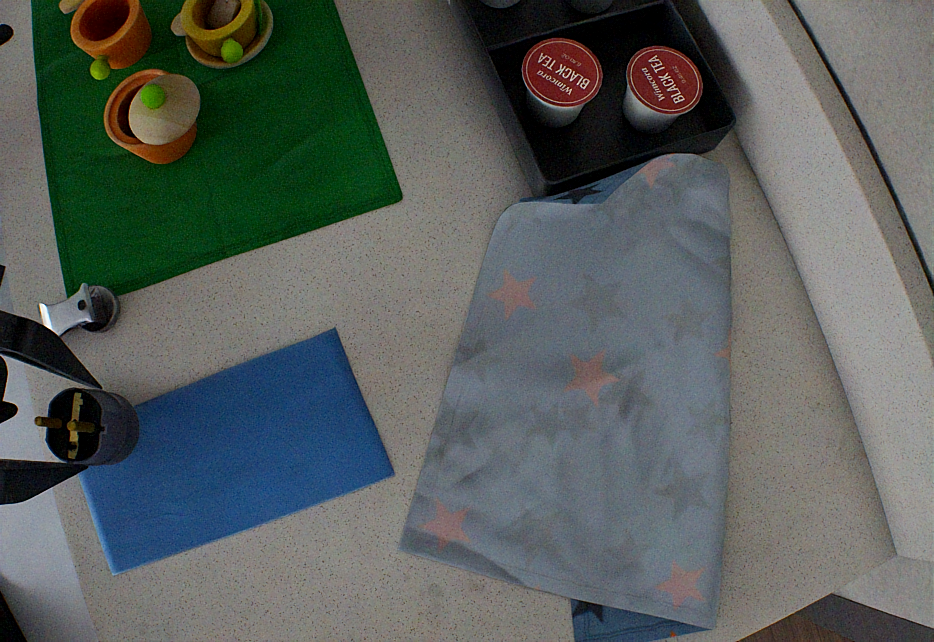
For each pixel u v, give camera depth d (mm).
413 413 411
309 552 394
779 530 397
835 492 402
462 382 411
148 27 447
